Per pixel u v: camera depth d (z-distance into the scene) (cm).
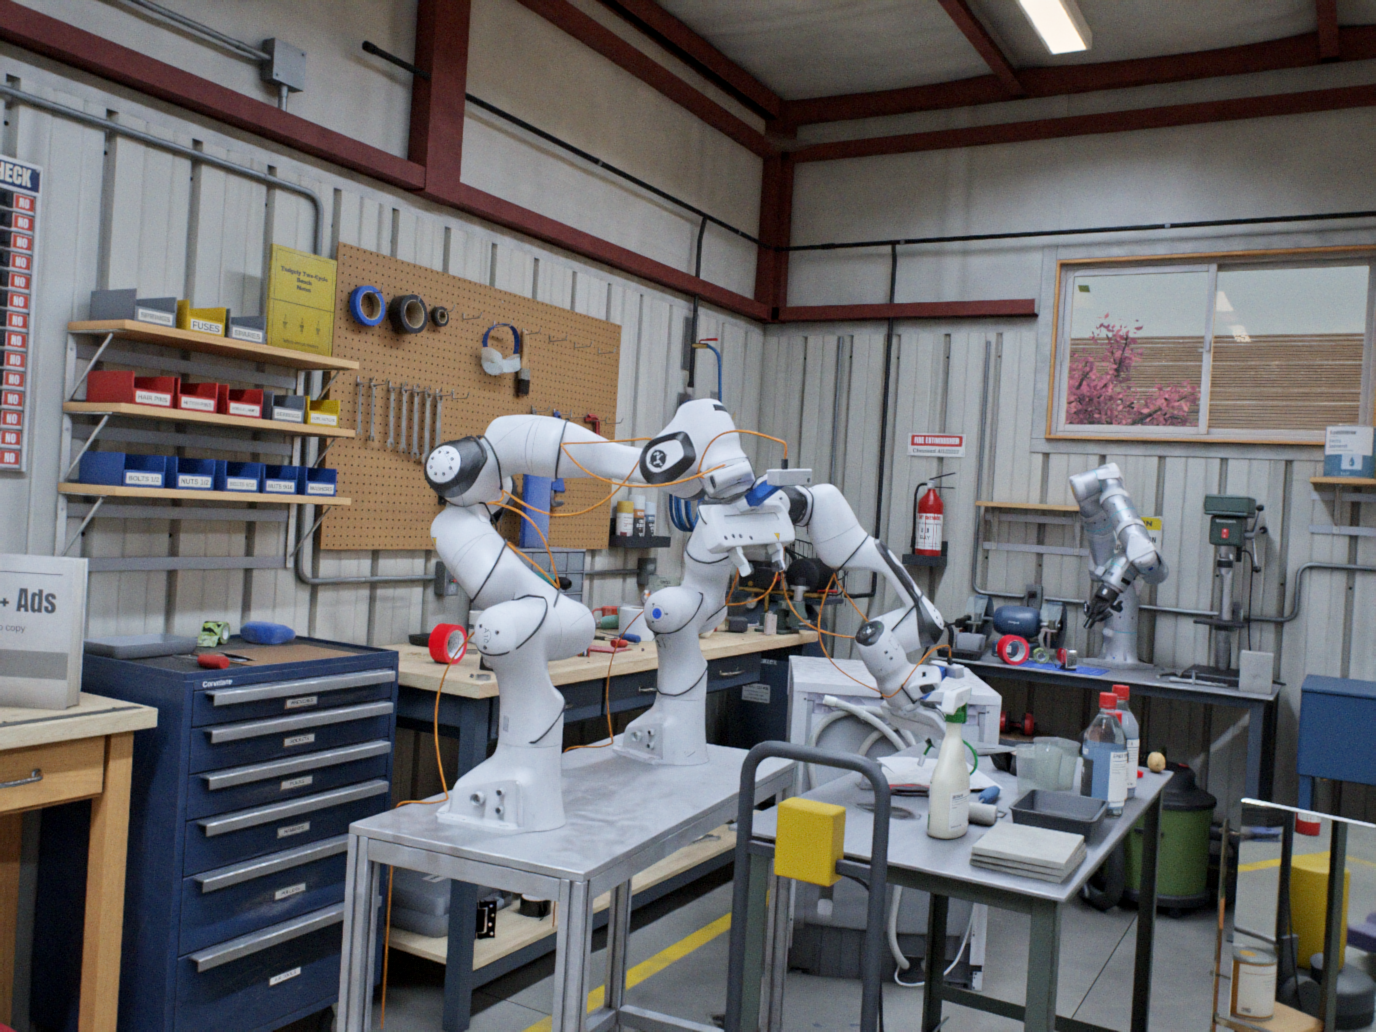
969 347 514.7
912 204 529.8
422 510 364.4
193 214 293.1
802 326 554.7
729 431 193.7
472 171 380.9
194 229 293.1
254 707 257.3
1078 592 489.4
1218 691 407.4
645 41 463.4
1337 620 442.3
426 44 353.1
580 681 339.5
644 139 465.9
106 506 275.4
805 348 555.7
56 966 260.7
